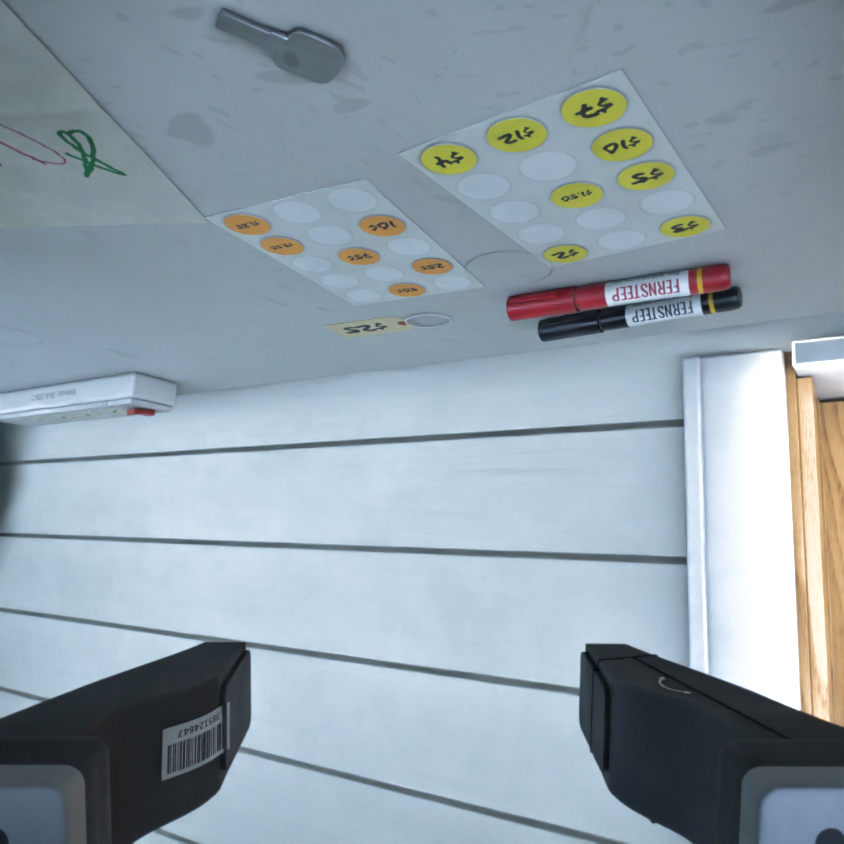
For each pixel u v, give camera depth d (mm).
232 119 293
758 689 524
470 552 682
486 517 678
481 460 690
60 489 1059
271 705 784
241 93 276
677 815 116
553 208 359
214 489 883
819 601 523
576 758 600
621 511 610
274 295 502
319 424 807
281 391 847
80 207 376
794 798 69
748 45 240
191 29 242
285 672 780
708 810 111
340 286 479
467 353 636
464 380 714
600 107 275
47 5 233
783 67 251
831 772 72
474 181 335
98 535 994
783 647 520
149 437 966
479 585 671
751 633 532
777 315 508
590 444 634
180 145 314
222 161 326
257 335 602
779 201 345
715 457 564
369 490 756
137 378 747
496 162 318
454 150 308
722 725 108
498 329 563
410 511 725
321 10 231
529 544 651
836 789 69
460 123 290
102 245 425
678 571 578
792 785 70
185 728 118
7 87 276
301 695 764
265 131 301
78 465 1044
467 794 647
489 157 314
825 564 566
